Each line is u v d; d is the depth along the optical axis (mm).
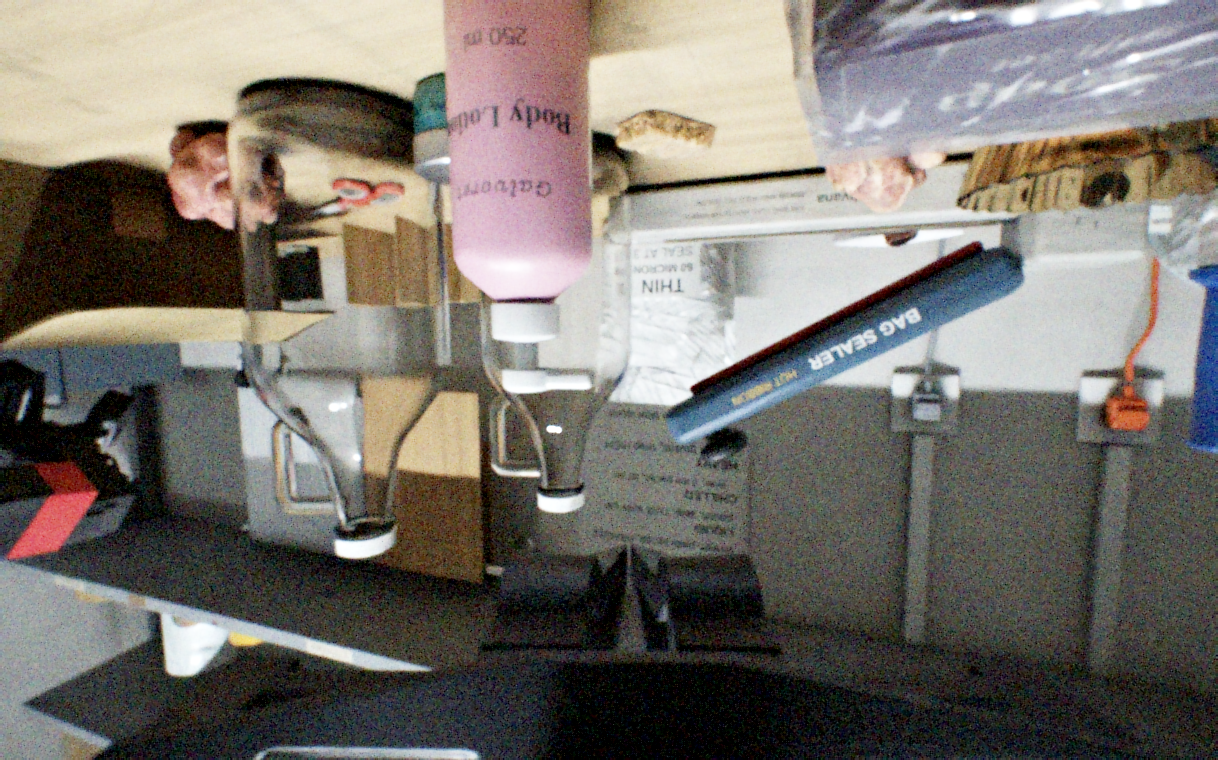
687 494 875
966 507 745
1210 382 334
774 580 845
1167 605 680
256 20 238
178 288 563
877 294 506
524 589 110
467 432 874
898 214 465
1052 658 728
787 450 818
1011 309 704
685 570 112
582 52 209
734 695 68
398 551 949
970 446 735
